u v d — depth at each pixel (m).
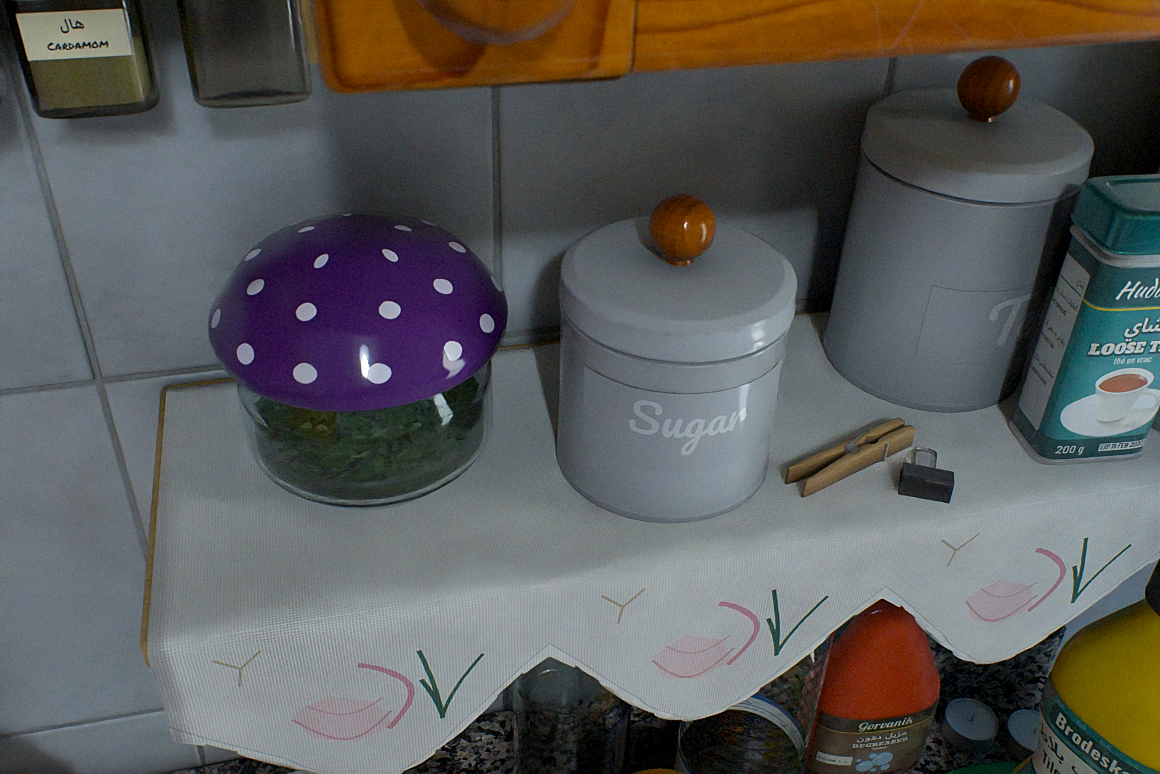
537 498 0.498
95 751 0.707
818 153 0.580
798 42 0.218
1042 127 0.515
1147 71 0.600
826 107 0.565
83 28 0.407
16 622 0.632
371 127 0.514
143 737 0.710
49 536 0.603
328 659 0.449
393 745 0.491
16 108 0.472
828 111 0.567
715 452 0.467
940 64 0.567
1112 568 0.541
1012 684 0.879
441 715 0.486
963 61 0.569
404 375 0.434
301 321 0.431
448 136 0.526
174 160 0.501
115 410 0.568
